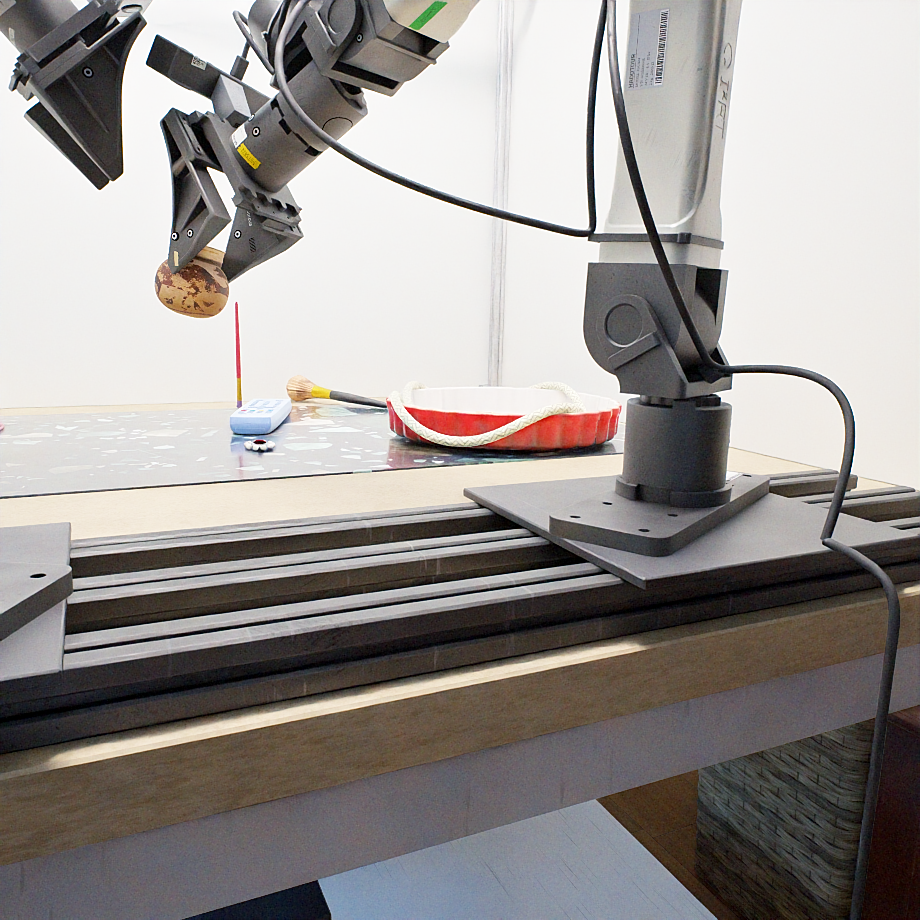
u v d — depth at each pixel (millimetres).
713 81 430
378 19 545
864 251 762
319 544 453
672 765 412
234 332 1253
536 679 351
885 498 559
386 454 835
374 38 549
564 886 1041
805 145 816
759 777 1240
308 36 579
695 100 427
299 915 616
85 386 1176
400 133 1308
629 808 1585
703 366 456
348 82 599
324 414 1128
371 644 333
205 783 294
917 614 461
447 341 1411
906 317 727
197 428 979
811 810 1153
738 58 891
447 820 357
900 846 1014
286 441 901
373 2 546
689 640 387
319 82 602
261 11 625
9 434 908
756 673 412
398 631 331
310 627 315
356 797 334
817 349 818
